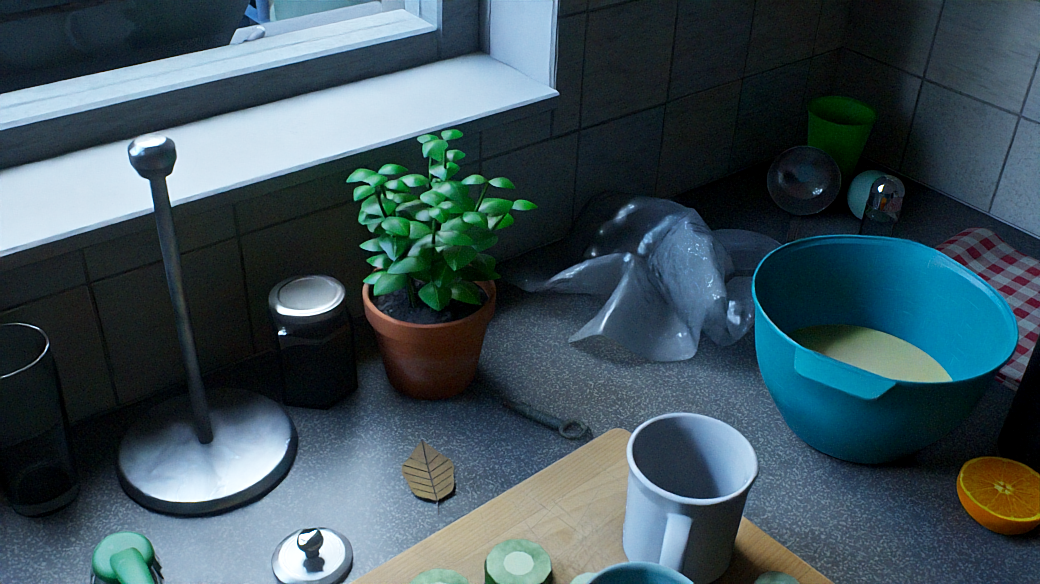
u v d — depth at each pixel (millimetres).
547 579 702
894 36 1260
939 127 1251
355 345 977
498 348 981
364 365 952
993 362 829
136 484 798
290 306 852
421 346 863
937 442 889
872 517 812
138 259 835
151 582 688
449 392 911
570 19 1007
